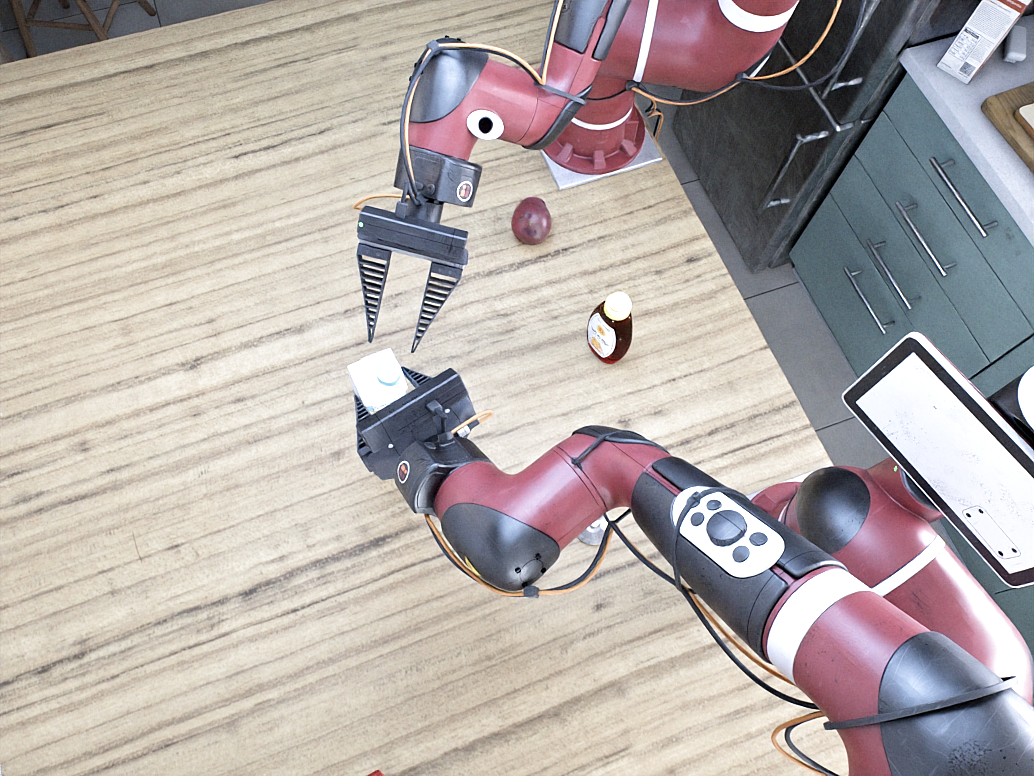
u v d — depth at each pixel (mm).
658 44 1135
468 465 812
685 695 1135
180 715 1103
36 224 1408
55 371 1299
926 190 1713
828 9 1697
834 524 863
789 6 1029
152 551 1190
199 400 1287
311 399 1294
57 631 1141
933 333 1831
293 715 1108
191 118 1511
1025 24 1630
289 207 1439
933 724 458
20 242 1392
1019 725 447
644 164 1493
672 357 1345
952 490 799
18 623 1144
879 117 1780
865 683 496
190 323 1341
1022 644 809
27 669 1120
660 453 728
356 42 1600
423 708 1117
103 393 1287
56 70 1547
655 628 1170
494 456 1266
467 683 1132
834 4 1675
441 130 898
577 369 1331
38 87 1529
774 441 1292
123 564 1181
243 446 1259
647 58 1150
